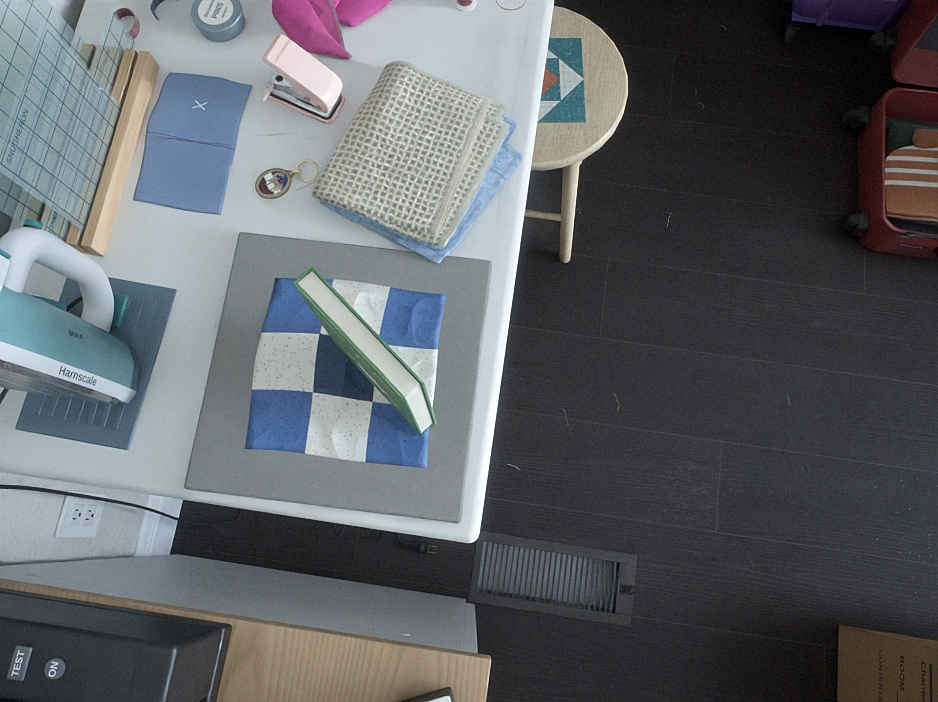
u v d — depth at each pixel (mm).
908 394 1556
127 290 827
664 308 1604
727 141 1708
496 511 1492
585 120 1200
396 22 923
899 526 1486
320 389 790
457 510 758
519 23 922
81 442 787
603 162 1693
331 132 883
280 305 814
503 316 825
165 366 809
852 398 1553
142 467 781
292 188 864
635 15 1795
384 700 723
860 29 1786
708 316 1599
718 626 1437
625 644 1429
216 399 787
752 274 1624
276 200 860
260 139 880
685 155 1698
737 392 1556
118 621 659
